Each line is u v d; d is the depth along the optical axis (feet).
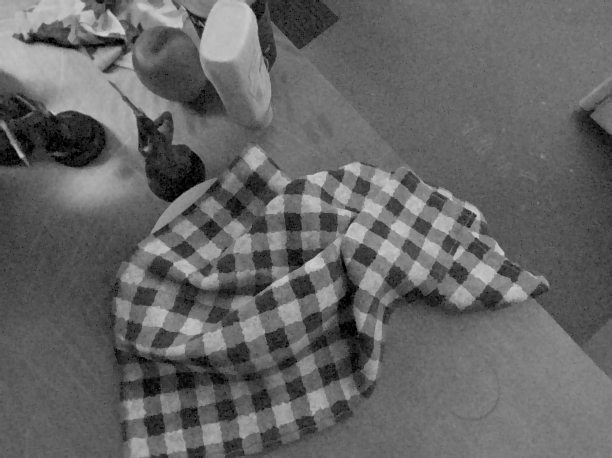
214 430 1.212
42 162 1.470
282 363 1.180
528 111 4.651
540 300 4.129
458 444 1.186
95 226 1.400
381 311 1.216
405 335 1.267
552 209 4.357
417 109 4.718
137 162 1.453
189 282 1.208
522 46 4.864
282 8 5.123
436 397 1.219
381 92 4.793
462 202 1.387
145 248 1.223
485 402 1.210
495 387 1.219
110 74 1.550
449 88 4.767
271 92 1.500
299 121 1.466
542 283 1.220
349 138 1.441
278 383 1.232
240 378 1.201
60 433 1.240
